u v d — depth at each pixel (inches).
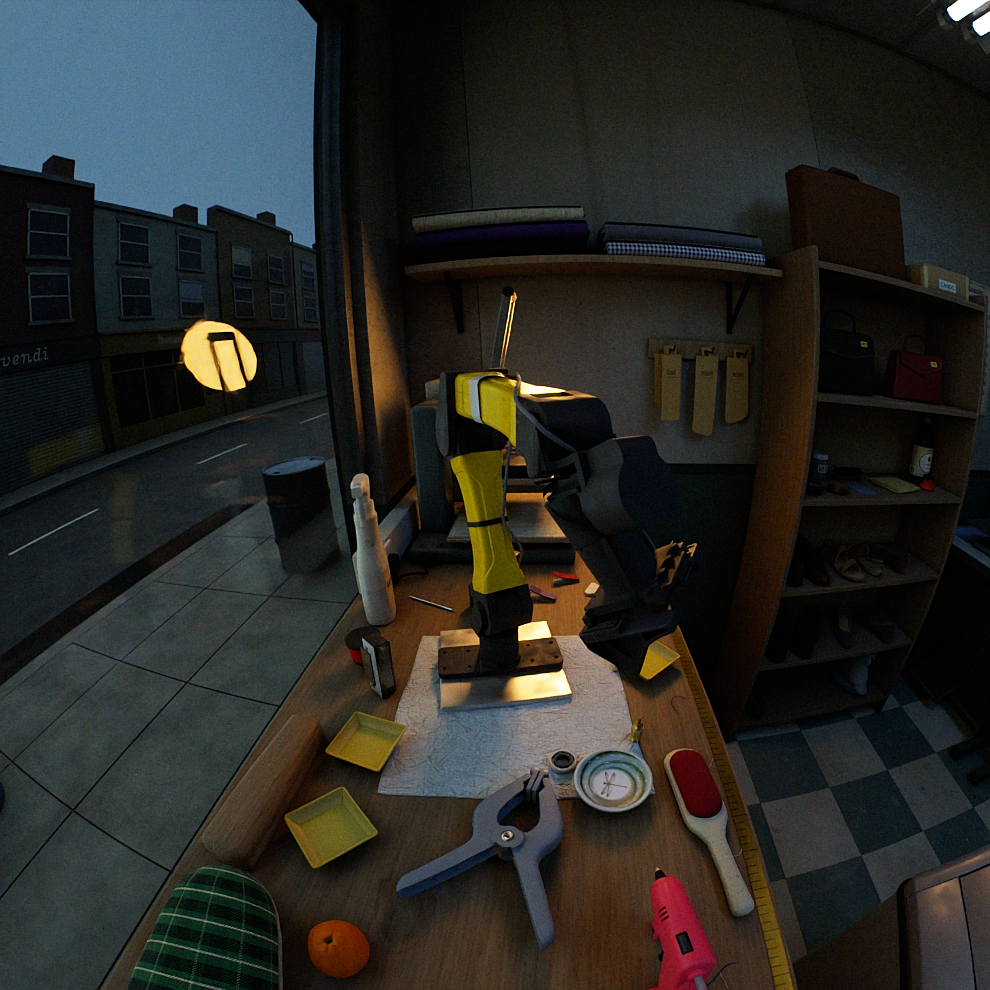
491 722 22.33
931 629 50.33
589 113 39.11
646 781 16.67
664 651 25.81
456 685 24.87
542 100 39.24
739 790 15.53
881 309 39.88
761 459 48.83
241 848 12.71
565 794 17.33
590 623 15.35
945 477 38.41
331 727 22.02
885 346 41.43
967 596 49.36
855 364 36.75
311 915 11.41
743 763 48.37
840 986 11.02
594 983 8.65
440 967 9.73
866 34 23.21
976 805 24.81
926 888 10.26
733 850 12.67
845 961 12.44
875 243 31.28
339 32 27.24
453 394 22.20
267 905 10.18
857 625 50.07
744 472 51.49
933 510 41.01
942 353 36.38
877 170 33.03
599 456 12.67
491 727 21.96
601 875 13.05
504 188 44.25
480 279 48.60
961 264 33.74
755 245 36.08
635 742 19.79
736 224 41.20
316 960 8.77
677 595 58.81
